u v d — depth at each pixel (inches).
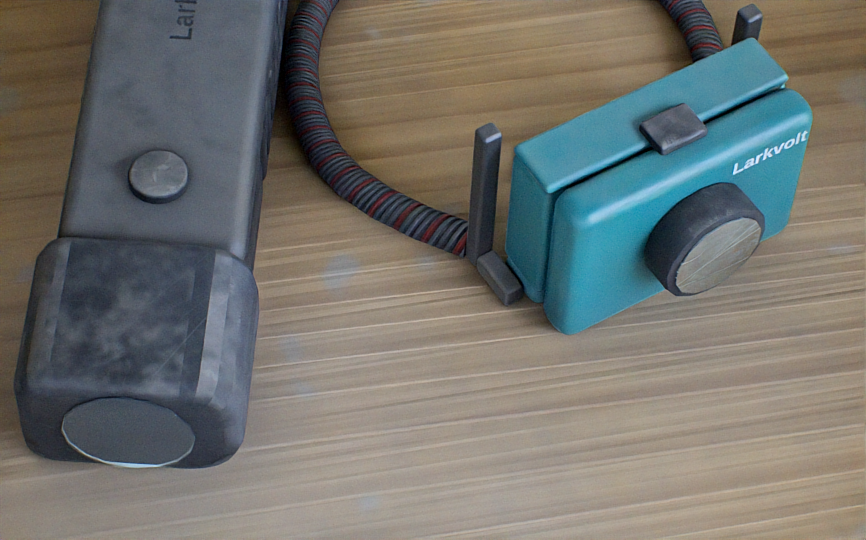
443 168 22.12
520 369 20.83
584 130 20.23
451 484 20.12
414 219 21.50
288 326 21.01
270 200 21.83
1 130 22.20
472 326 21.08
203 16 21.56
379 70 22.80
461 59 22.91
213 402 19.20
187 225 20.23
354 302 21.19
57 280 19.64
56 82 22.57
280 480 20.08
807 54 23.11
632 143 20.17
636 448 20.39
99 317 19.44
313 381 20.68
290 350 20.86
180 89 21.07
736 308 21.30
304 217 21.73
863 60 23.09
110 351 19.25
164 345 19.30
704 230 20.08
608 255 20.25
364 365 20.80
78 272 19.68
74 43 22.86
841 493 20.20
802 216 21.94
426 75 22.78
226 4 21.65
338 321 21.06
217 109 20.96
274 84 22.05
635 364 20.90
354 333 20.99
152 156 20.51
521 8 23.33
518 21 23.23
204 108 20.96
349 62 22.84
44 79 22.58
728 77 20.64
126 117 20.87
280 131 22.31
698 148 20.16
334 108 22.50
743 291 21.41
